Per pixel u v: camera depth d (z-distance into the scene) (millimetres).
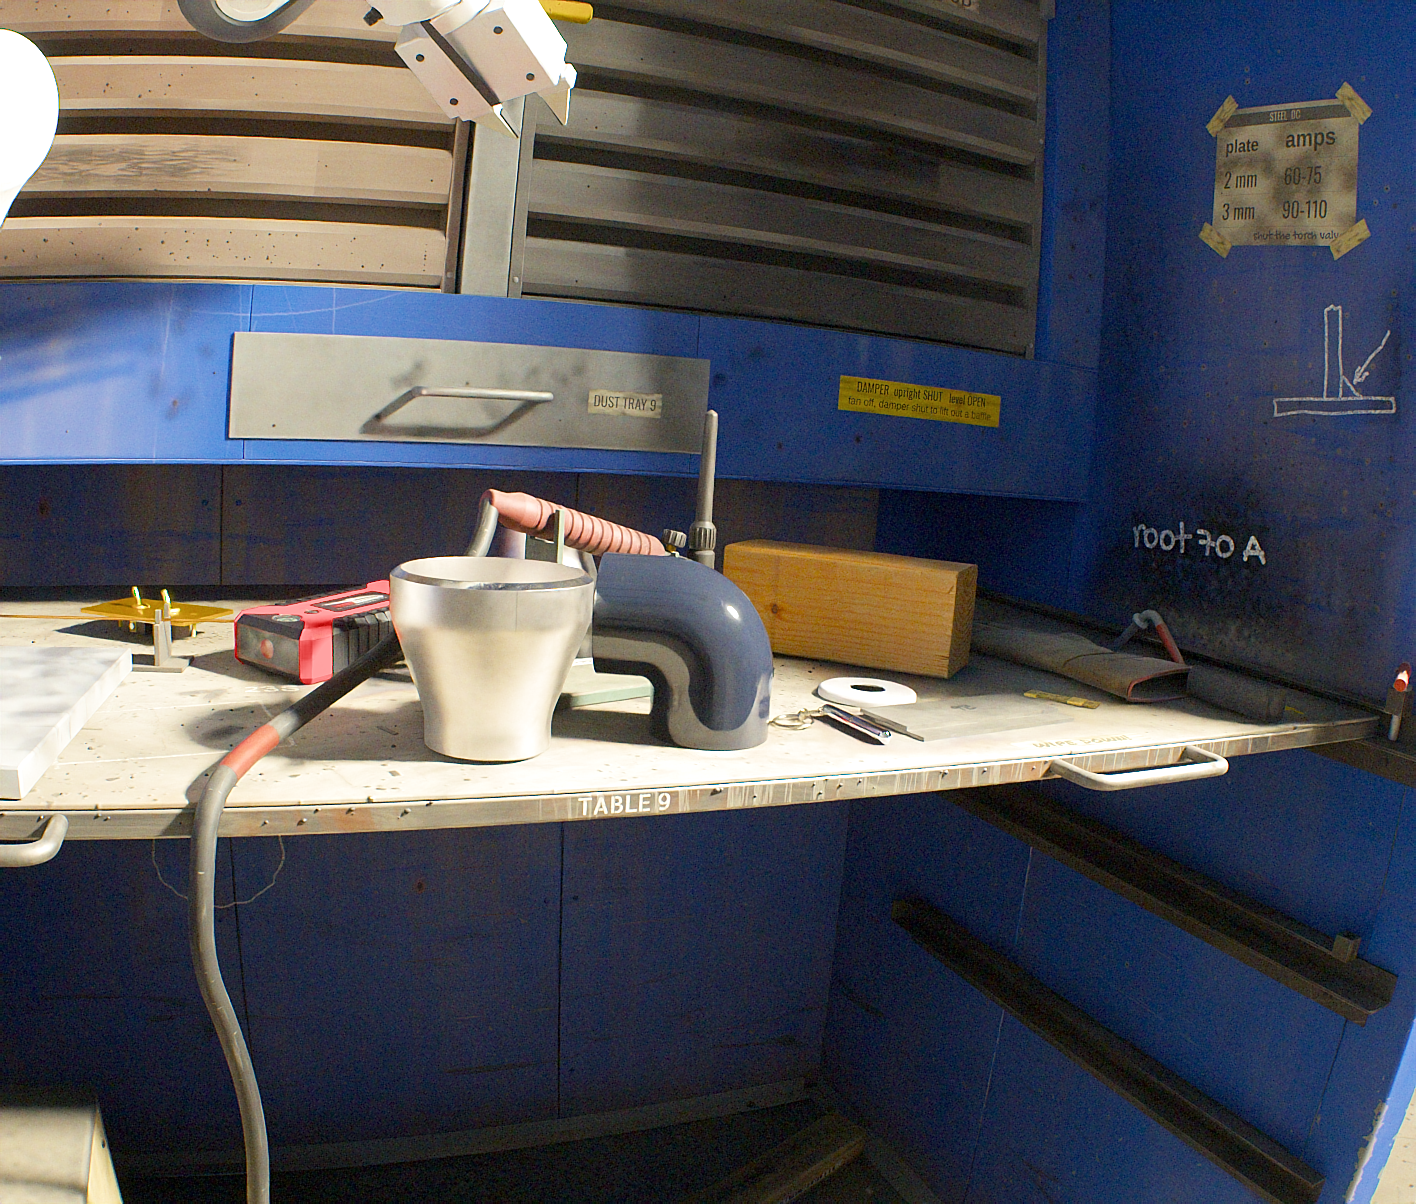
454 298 921
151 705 650
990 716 767
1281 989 973
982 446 1168
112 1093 1351
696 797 607
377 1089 1520
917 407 1125
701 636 650
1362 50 834
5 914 1253
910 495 1596
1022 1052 1347
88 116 801
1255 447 1017
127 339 813
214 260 845
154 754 558
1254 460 1019
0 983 1261
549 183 949
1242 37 970
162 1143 1393
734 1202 1448
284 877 1412
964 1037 1464
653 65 963
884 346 1098
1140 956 1162
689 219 1010
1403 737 852
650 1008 1681
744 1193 1470
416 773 576
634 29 949
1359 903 895
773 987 1767
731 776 616
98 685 624
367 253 898
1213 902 1058
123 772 524
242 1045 517
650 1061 1700
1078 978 1256
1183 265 1090
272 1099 1450
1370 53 826
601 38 938
